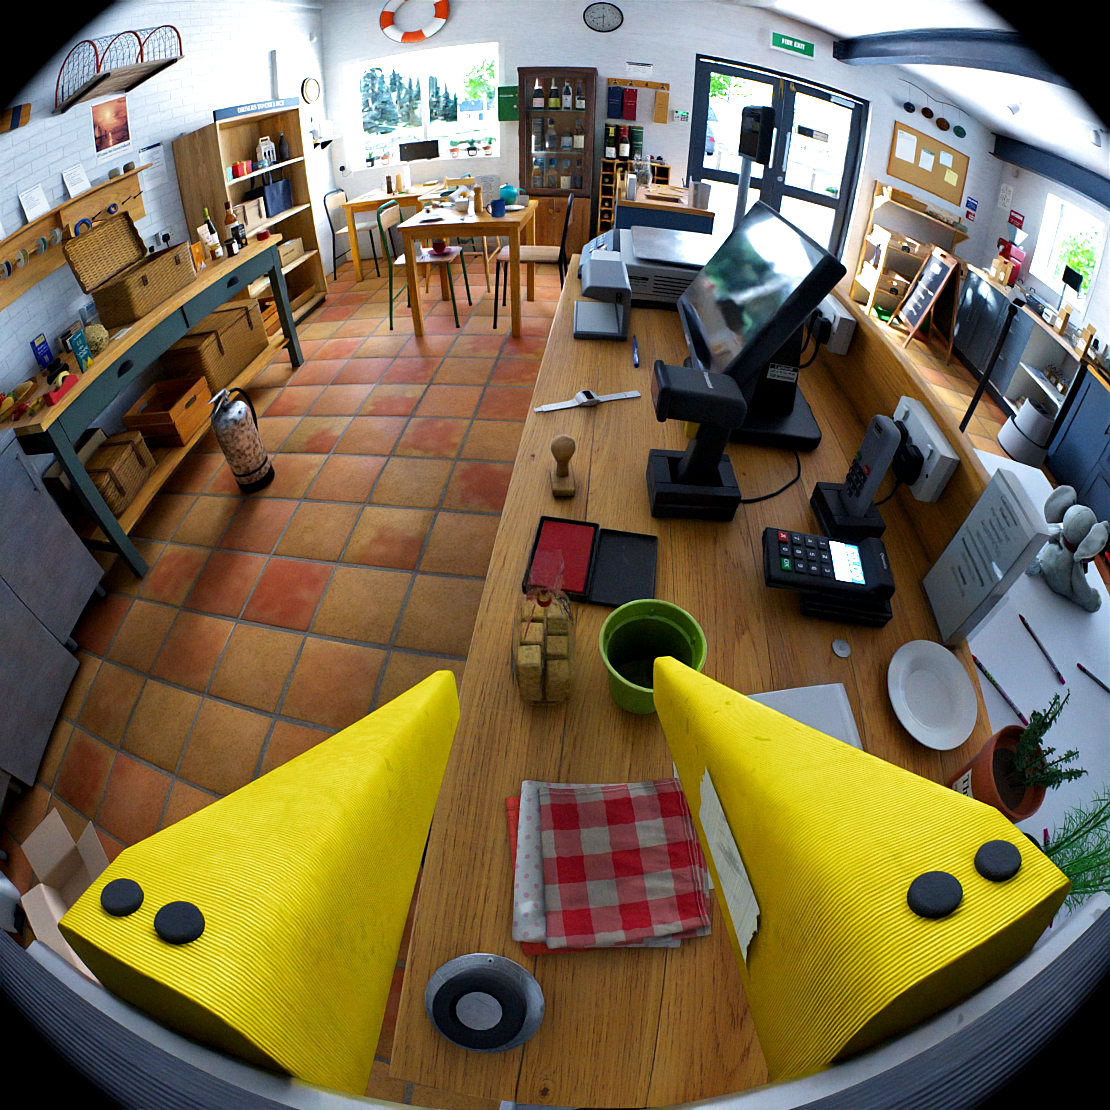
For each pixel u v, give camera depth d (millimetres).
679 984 306
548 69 2565
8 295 1023
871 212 3195
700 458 597
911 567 598
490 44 2655
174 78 1333
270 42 1889
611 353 942
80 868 888
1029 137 1487
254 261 2062
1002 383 2747
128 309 1434
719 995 294
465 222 2349
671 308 1099
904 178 2838
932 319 3348
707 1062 249
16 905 648
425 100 3122
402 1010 286
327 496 1992
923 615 545
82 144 1019
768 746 51
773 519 652
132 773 1166
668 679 84
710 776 57
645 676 499
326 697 1420
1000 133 1902
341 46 2507
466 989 275
